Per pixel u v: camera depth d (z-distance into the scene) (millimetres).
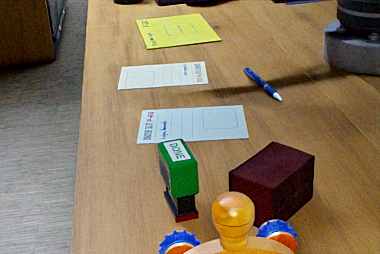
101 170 663
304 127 728
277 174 533
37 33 3720
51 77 3540
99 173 657
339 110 766
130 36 1132
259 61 956
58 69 3664
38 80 3508
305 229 539
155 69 951
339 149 671
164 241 484
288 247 484
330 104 785
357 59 868
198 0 856
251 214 438
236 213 432
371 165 634
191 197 552
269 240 471
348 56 877
